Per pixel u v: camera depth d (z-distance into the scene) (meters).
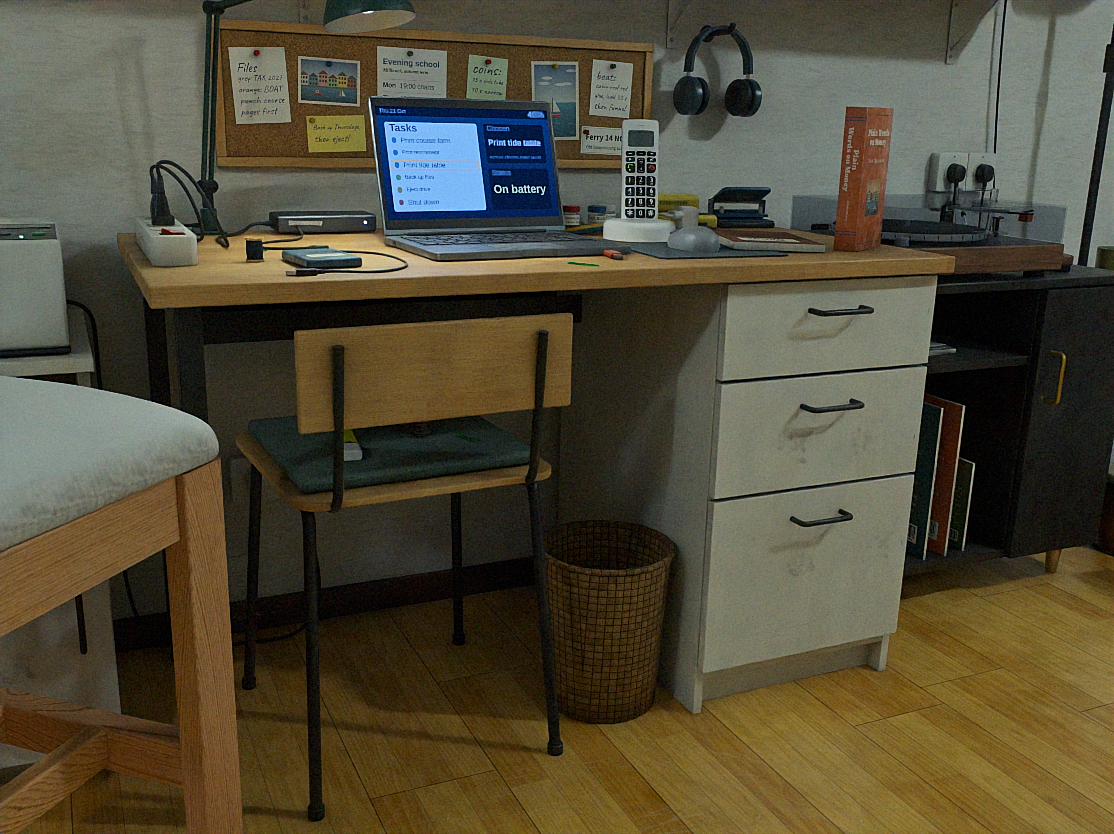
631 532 1.856
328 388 1.349
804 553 1.776
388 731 1.716
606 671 1.717
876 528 1.828
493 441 1.620
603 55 2.039
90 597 1.496
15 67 1.662
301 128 1.847
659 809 1.538
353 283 1.332
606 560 1.878
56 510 0.969
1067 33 2.507
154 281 1.274
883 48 2.308
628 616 1.692
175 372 1.873
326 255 1.435
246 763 1.622
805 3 2.203
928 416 2.136
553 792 1.571
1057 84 2.533
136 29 1.717
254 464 1.582
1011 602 2.240
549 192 1.815
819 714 1.797
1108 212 2.706
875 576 1.855
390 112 1.699
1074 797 1.590
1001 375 2.212
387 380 1.382
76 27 1.682
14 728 1.331
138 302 1.820
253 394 1.938
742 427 1.659
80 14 1.680
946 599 2.247
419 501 2.125
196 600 1.177
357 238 1.762
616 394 1.934
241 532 1.993
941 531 2.208
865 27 2.276
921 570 2.166
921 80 2.370
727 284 1.588
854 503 1.793
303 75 1.826
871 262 1.655
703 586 1.724
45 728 1.313
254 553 1.751
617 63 2.053
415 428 1.636
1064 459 2.231
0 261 1.370
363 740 1.689
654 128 1.839
